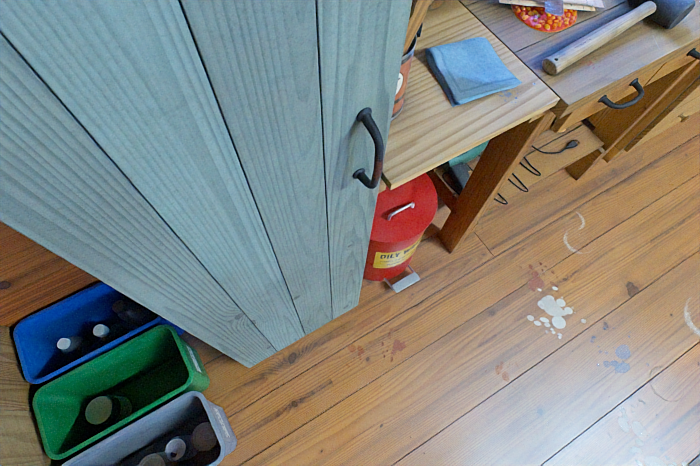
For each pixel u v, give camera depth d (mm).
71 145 316
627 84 908
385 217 1186
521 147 957
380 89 465
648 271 1556
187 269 569
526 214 1645
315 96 417
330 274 940
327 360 1392
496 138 1019
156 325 1206
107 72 284
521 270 1544
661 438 1317
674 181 1728
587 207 1665
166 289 584
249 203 515
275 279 780
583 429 1323
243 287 729
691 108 1612
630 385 1383
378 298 1486
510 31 817
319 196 599
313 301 1050
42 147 304
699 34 827
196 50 307
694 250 1597
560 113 766
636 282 1536
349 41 380
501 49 796
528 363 1404
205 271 603
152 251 489
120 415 1233
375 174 534
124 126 327
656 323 1473
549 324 1462
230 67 334
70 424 1146
